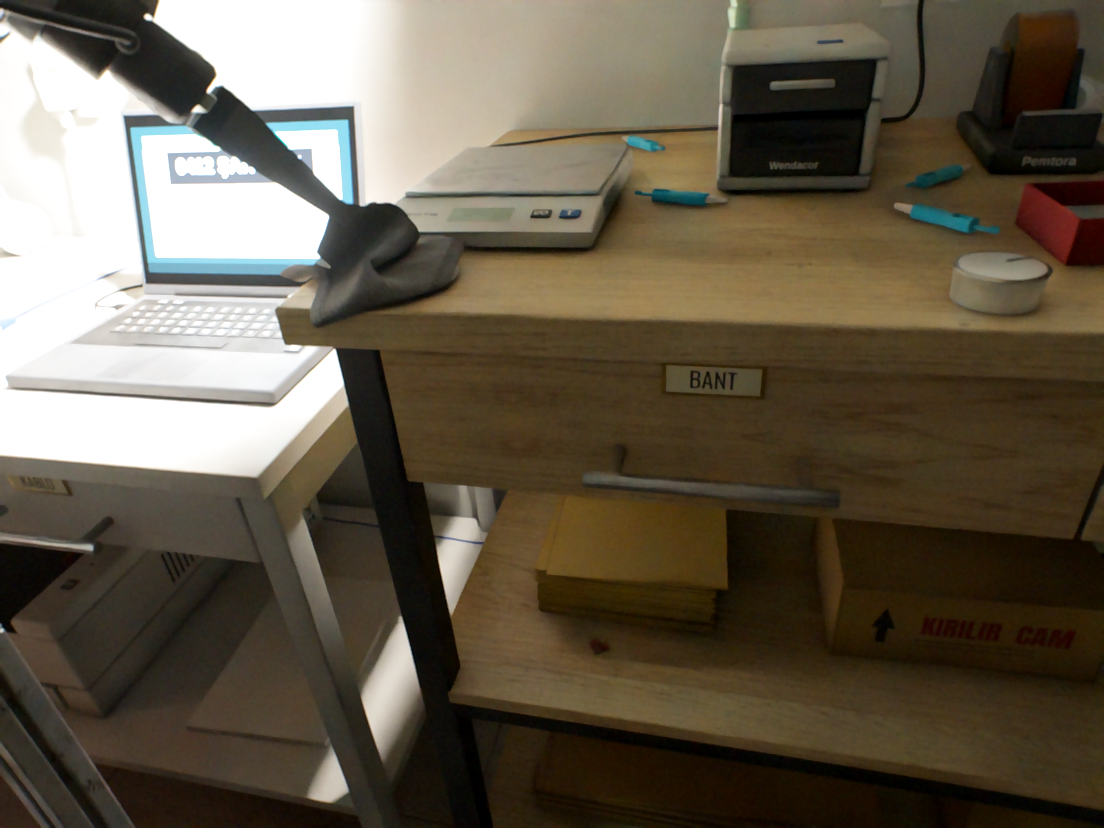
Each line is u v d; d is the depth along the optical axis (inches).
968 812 33.13
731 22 30.01
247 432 25.83
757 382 18.85
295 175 18.12
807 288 18.28
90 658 39.71
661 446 20.65
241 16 39.22
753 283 18.80
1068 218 18.18
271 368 28.51
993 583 26.43
